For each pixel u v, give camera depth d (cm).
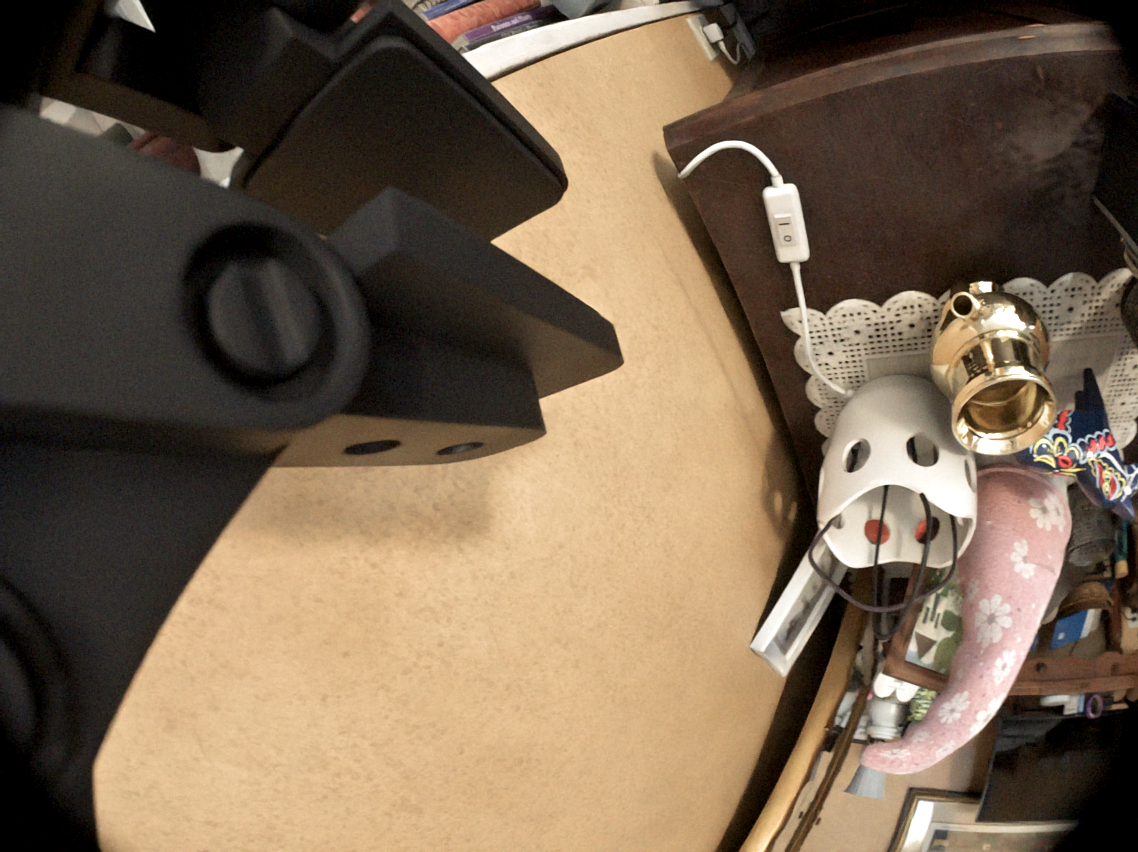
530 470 19.7
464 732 15.6
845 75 18.1
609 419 24.1
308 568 12.2
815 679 72.2
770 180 25.3
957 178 18.3
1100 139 10.0
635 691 24.7
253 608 10.6
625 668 24.1
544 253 21.2
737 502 37.3
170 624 8.5
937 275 23.6
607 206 25.5
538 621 19.3
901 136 18.6
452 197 5.7
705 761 33.0
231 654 9.7
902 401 27.6
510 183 5.7
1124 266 13.2
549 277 21.3
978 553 25.4
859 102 18.5
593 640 22.1
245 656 10.1
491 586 17.6
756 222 28.2
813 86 19.6
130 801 5.4
